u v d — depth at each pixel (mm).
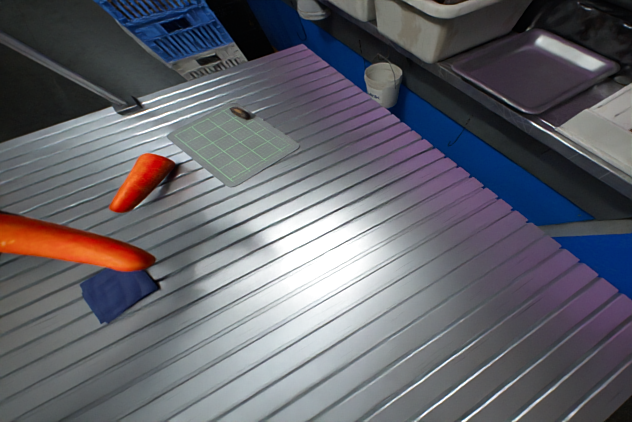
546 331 284
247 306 298
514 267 317
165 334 285
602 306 300
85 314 297
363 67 760
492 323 296
